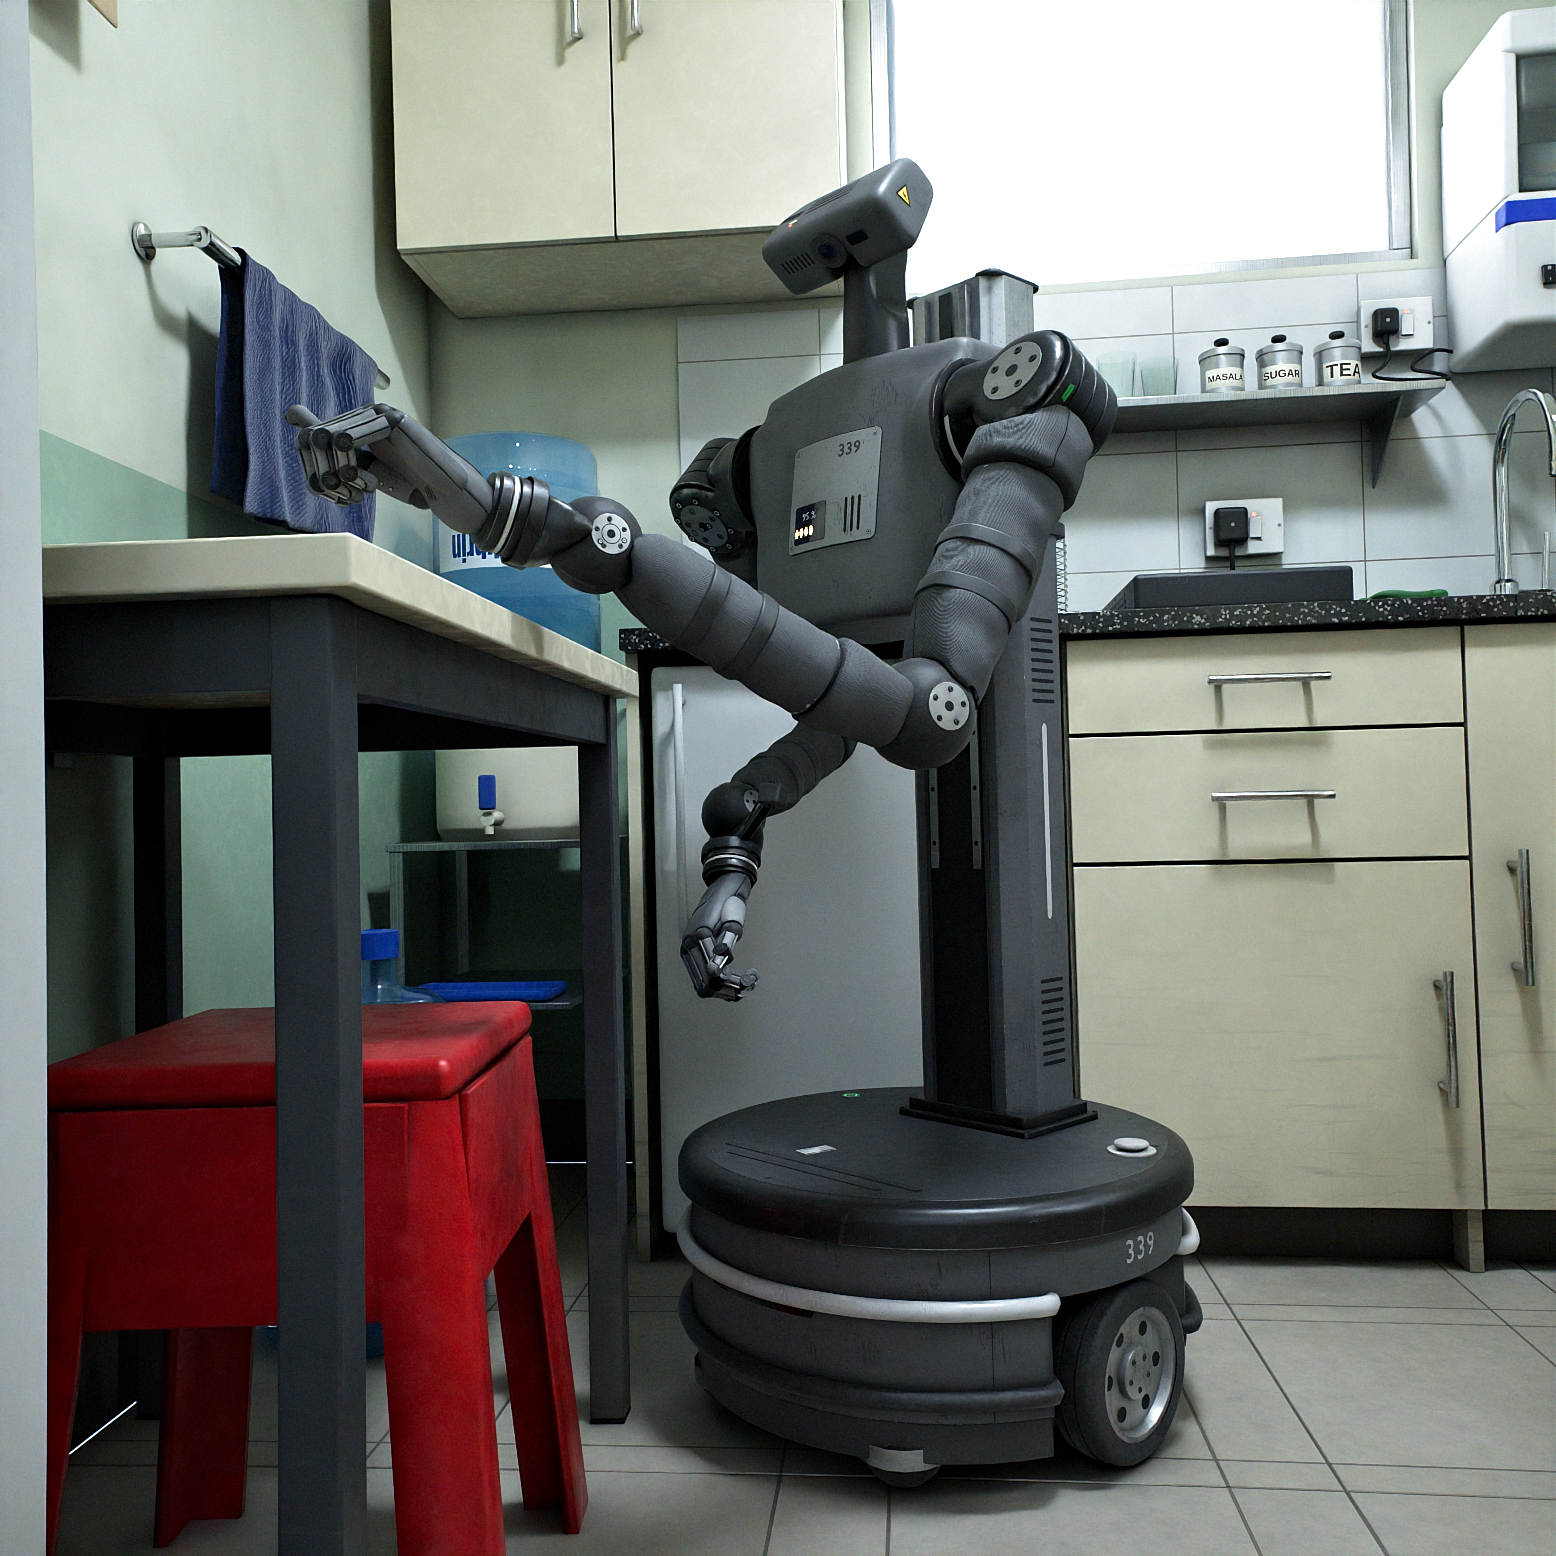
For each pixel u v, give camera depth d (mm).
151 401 1553
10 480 596
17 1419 587
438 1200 915
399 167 2168
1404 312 2268
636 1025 1878
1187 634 1833
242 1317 912
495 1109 1029
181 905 1472
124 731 1398
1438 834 1764
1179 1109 1787
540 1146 1198
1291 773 1783
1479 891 1757
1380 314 2248
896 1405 1193
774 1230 1249
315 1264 721
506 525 985
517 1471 1291
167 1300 913
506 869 2435
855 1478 1261
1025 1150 1383
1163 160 2399
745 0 2120
